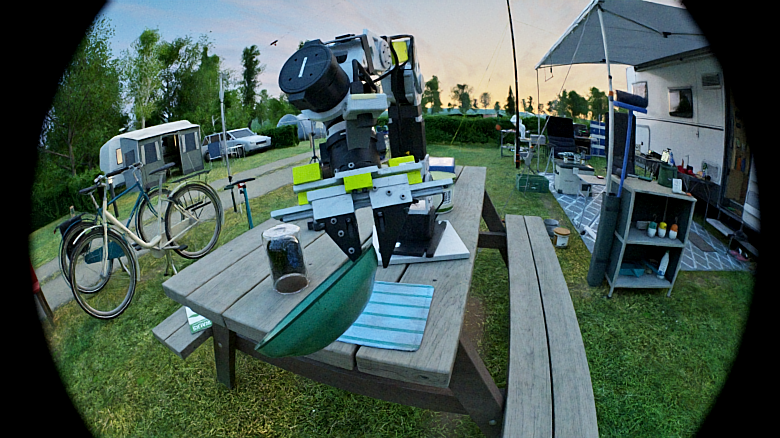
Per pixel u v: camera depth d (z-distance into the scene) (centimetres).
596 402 86.5
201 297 53.6
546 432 47.3
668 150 301.1
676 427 52.6
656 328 113.7
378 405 105.9
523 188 398.8
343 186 30.7
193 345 79.5
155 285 192.4
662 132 334.1
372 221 92.8
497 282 187.4
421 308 49.8
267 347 23.7
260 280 61.2
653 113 355.2
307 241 80.5
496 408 58.7
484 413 60.5
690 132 242.6
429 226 70.1
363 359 40.0
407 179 31.1
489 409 59.5
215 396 101.3
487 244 166.8
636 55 282.6
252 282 60.1
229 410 95.7
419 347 41.1
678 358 86.3
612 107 130.5
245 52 4590.2
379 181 30.9
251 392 106.9
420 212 68.7
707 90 172.5
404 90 53.8
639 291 151.0
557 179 391.0
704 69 164.0
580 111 4990.0
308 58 24.6
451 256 65.9
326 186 31.4
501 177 487.7
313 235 84.5
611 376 96.7
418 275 60.9
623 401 80.1
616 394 86.0
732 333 75.0
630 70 409.7
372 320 47.4
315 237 83.1
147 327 138.4
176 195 206.0
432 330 44.6
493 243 165.4
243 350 93.1
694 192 251.1
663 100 306.7
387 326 45.7
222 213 264.6
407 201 30.8
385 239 31.4
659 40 178.9
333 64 24.3
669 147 317.1
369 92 32.9
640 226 147.6
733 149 153.4
